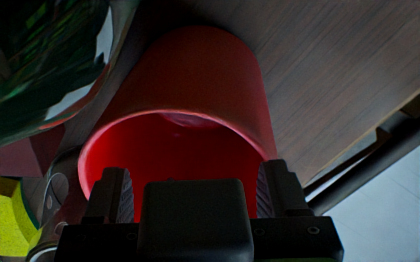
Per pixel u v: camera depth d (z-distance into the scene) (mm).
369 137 1452
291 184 210
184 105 233
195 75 254
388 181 422
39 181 444
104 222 198
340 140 350
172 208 154
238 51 290
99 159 293
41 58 114
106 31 127
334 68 310
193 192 160
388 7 277
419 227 455
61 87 124
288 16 292
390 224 459
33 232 478
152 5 302
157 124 349
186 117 351
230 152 335
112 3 126
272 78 324
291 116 343
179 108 233
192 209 153
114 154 311
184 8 300
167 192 161
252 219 183
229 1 292
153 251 141
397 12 278
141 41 322
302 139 355
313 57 308
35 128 131
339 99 326
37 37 112
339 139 349
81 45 122
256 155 305
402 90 313
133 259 173
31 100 119
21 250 481
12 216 443
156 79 256
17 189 433
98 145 284
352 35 293
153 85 251
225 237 141
